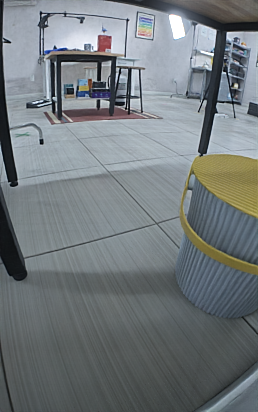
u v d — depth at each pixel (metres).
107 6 3.241
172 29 3.906
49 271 0.453
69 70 3.701
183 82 4.950
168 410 0.231
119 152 1.121
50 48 3.301
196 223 0.351
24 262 0.427
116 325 0.360
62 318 0.361
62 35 3.253
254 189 0.306
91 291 0.421
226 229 0.289
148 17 3.675
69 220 0.615
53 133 1.404
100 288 0.429
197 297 0.389
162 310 0.393
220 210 0.290
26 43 3.049
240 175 0.348
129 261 0.500
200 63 4.838
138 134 1.462
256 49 4.671
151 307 0.398
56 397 0.236
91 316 0.372
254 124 2.633
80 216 0.635
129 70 2.079
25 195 0.712
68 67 3.660
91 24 3.348
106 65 3.697
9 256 0.374
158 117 2.080
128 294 0.422
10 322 0.334
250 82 5.253
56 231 0.569
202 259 0.349
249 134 1.932
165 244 0.557
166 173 0.933
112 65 1.709
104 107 2.511
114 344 0.327
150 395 0.253
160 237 0.580
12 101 3.324
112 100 1.894
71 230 0.578
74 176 0.856
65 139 1.286
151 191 0.789
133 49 3.990
